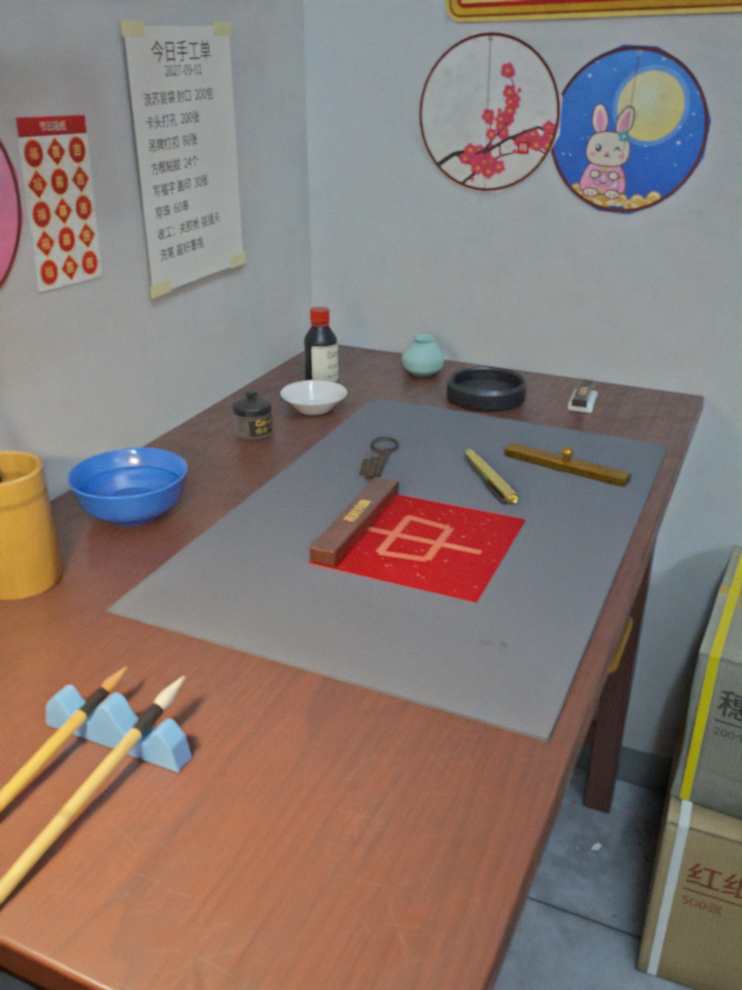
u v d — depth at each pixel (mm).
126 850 573
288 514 966
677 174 1202
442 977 495
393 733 668
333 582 846
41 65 902
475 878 553
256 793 615
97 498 898
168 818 596
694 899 1225
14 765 640
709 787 1192
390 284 1445
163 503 926
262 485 1035
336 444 1130
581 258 1302
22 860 549
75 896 542
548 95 1227
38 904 537
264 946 512
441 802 608
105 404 1089
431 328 1447
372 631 777
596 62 1187
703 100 1154
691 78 1149
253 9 1209
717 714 1140
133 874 556
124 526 949
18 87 882
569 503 987
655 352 1314
